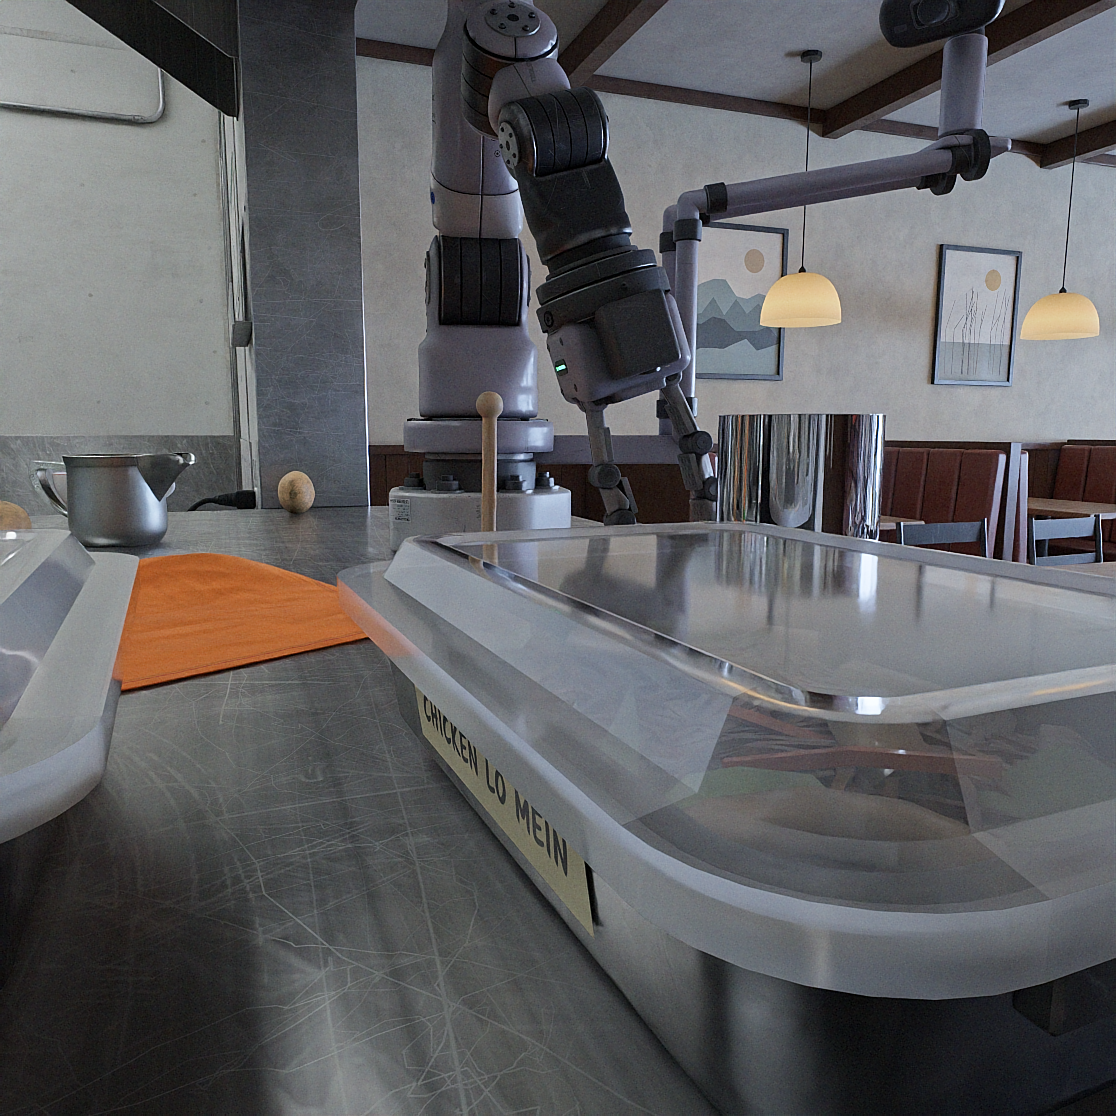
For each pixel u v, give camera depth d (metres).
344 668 0.345
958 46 0.702
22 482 3.396
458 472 0.664
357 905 0.173
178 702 0.302
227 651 0.367
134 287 3.439
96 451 3.471
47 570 0.284
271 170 1.001
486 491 0.398
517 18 0.433
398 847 0.197
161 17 1.165
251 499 1.129
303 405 1.049
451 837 0.202
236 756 0.252
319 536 0.777
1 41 3.180
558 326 0.441
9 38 3.187
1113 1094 0.124
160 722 0.281
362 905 0.173
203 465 3.615
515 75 0.428
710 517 0.474
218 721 0.282
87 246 3.364
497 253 0.651
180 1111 0.121
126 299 3.436
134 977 0.150
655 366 0.422
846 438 0.373
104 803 0.220
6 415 3.349
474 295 0.653
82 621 0.198
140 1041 0.134
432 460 0.684
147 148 3.388
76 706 0.137
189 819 0.211
